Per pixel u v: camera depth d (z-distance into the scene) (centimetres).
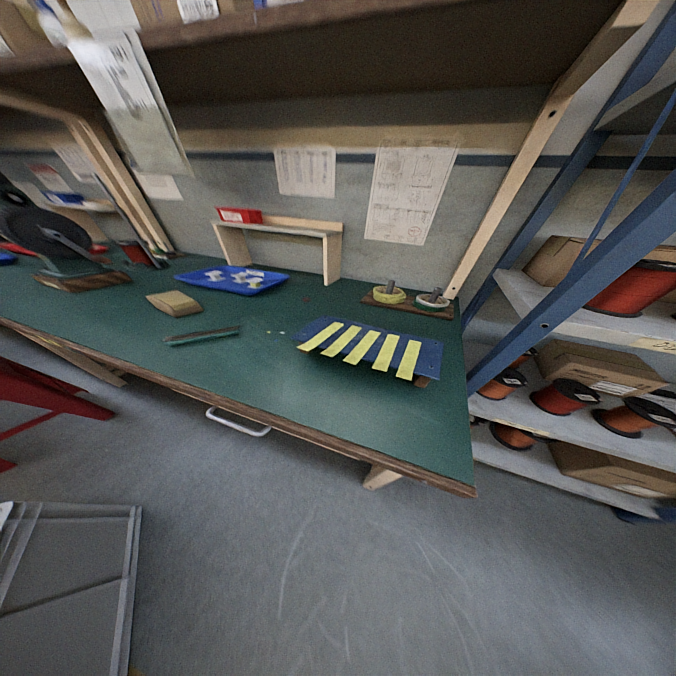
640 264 29.1
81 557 46.1
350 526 66.0
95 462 76.7
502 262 58.7
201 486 72.5
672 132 36.6
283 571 57.0
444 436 27.0
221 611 50.9
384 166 55.5
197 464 78.4
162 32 34.1
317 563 58.7
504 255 57.7
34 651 34.2
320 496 72.3
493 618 52.6
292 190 67.6
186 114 62.0
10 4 44.3
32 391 70.1
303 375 34.9
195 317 49.2
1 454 76.9
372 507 70.6
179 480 73.6
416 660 47.0
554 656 48.6
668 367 69.2
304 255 84.2
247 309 54.5
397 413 29.6
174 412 96.4
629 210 47.1
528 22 26.5
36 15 46.9
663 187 20.1
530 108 41.6
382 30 29.3
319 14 27.9
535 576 59.3
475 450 78.2
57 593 39.9
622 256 23.2
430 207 58.7
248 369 35.3
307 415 28.3
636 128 36.2
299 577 56.3
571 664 47.8
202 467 77.6
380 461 23.9
